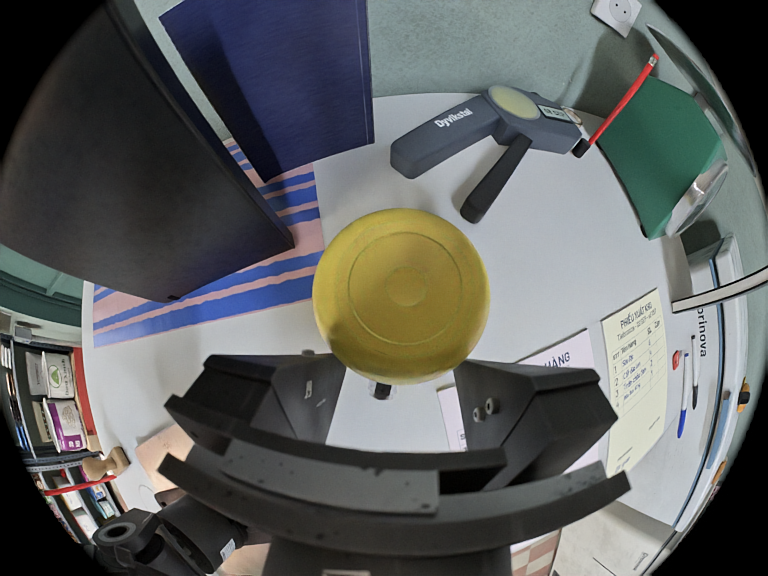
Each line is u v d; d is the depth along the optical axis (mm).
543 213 186
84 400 698
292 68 106
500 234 182
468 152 202
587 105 219
